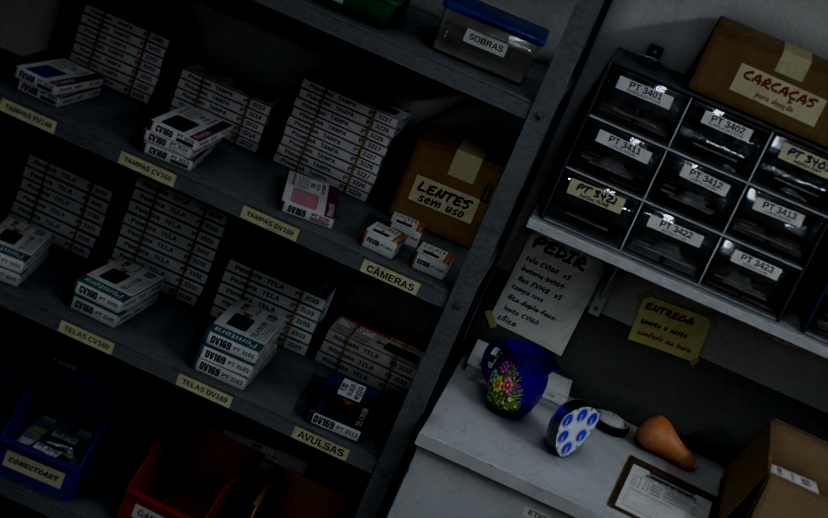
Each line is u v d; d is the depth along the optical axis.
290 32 2.956
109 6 2.935
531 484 2.601
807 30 2.783
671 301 2.947
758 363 2.945
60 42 3.036
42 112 2.658
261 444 3.047
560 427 2.696
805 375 2.934
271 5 2.540
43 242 2.879
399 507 2.668
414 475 2.648
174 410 3.192
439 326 2.617
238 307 2.880
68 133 2.658
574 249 2.953
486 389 2.819
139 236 2.981
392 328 3.062
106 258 3.051
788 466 2.877
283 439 3.092
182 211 2.952
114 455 3.069
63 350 3.113
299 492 3.011
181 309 2.963
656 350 2.975
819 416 2.948
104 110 2.791
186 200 2.946
